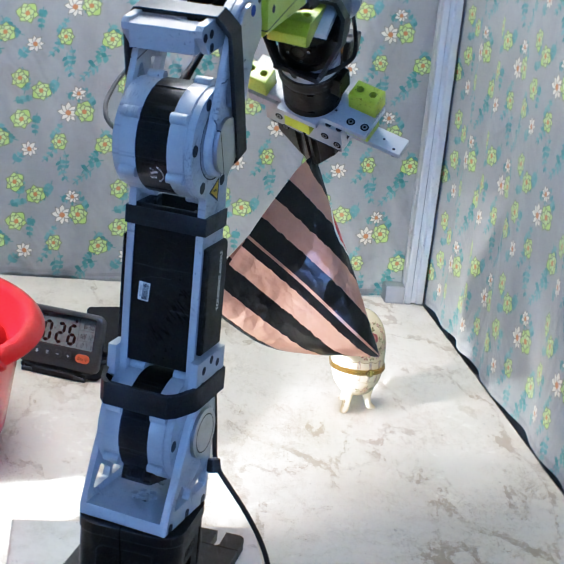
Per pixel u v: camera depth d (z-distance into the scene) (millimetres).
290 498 1231
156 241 928
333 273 1294
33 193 1798
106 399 940
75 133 1783
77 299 1750
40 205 1804
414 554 1145
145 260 936
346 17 1088
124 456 955
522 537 1196
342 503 1232
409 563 1127
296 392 1502
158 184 890
